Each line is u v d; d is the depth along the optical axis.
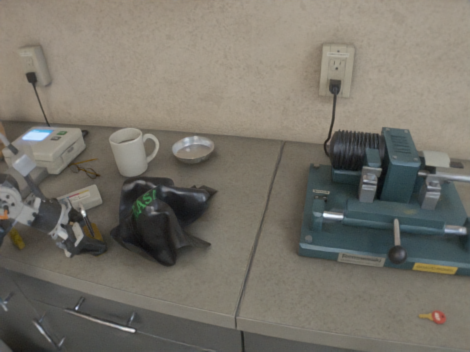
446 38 0.670
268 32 0.765
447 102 0.750
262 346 0.601
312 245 0.572
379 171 0.542
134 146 0.766
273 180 0.793
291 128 0.900
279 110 0.878
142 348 0.754
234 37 0.791
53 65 0.958
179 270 0.576
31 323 0.887
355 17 0.698
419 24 0.670
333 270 0.562
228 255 0.600
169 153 0.891
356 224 0.568
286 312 0.502
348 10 0.693
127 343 0.760
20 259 0.598
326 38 0.741
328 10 0.703
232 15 0.761
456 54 0.683
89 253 0.557
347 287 0.532
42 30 0.894
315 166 0.752
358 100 0.808
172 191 0.603
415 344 0.441
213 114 0.932
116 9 0.812
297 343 0.566
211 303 0.520
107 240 0.638
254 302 0.519
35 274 0.601
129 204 0.682
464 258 0.524
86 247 0.558
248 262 0.587
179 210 0.626
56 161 0.819
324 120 0.863
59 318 0.790
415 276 0.538
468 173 0.769
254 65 0.822
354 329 0.470
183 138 0.954
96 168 0.848
